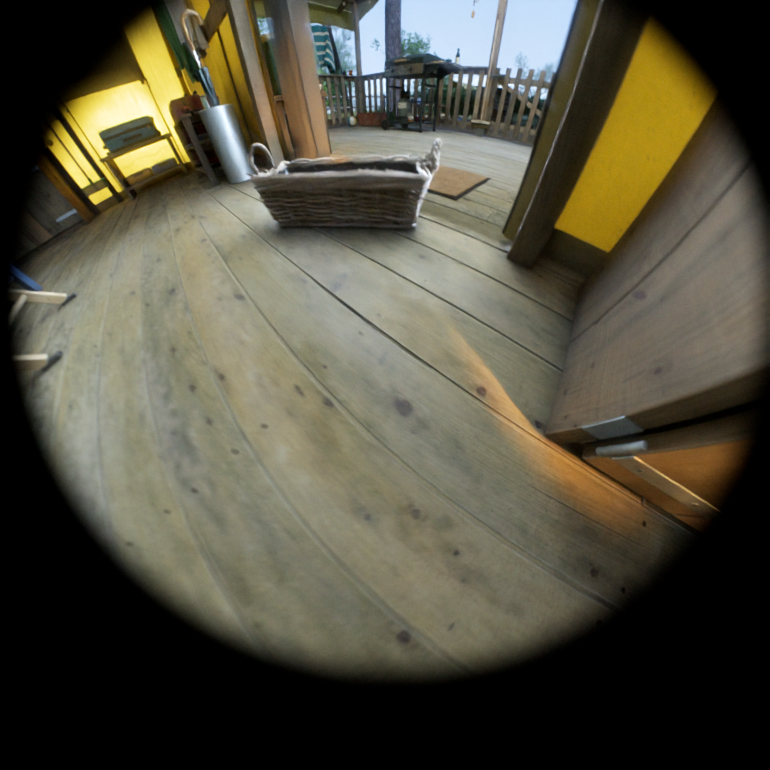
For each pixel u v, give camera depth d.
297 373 0.307
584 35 0.182
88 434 0.188
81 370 0.261
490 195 0.811
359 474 0.219
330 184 0.474
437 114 2.616
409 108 2.408
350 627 0.108
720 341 0.075
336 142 1.855
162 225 0.743
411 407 0.277
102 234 0.804
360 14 2.256
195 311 0.387
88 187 1.052
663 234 0.178
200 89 1.212
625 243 0.278
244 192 0.912
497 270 0.472
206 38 0.605
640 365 0.143
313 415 0.266
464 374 0.308
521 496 0.193
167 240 0.628
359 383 0.300
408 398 0.285
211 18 0.493
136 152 1.320
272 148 0.926
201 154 0.927
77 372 0.256
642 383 0.130
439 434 0.252
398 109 2.442
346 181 0.467
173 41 0.669
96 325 0.347
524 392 0.284
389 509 0.193
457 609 0.119
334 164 0.582
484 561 0.150
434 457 0.233
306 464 0.223
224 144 0.878
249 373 0.302
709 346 0.082
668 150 0.208
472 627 0.105
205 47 0.614
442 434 0.252
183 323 0.363
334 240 0.562
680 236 0.146
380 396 0.287
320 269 0.472
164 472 0.186
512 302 0.405
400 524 0.182
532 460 0.220
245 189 0.947
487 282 0.444
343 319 0.378
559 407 0.245
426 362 0.324
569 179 0.304
